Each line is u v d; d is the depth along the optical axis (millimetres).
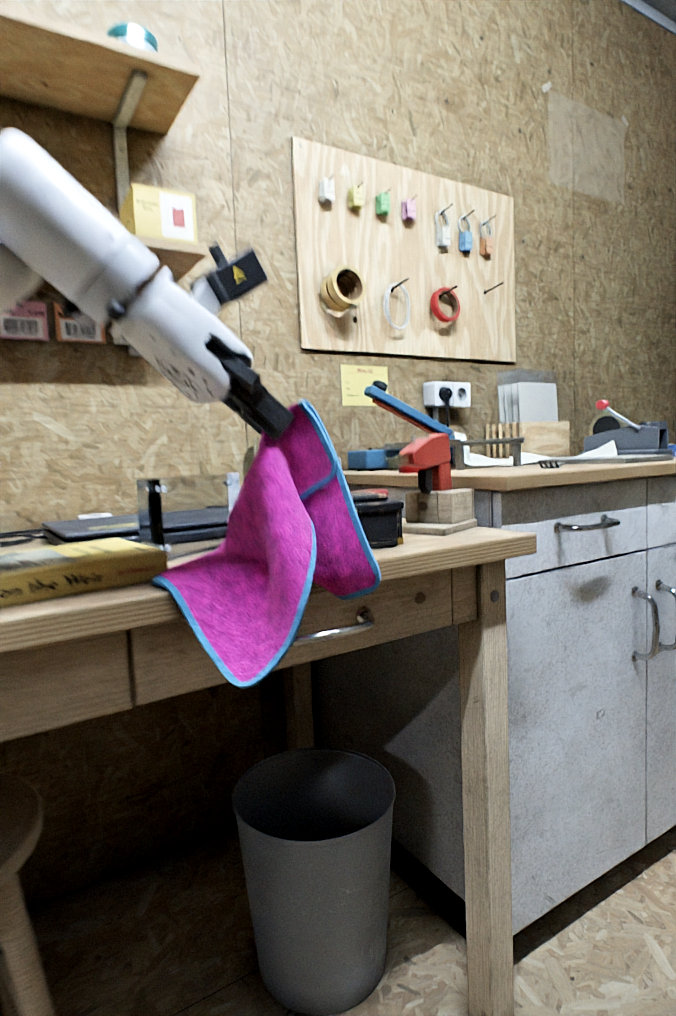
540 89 1802
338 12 1417
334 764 1128
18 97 1066
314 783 1134
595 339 2012
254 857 911
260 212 1338
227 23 1274
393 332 1541
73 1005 951
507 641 912
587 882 1058
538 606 946
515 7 1728
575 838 1032
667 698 1170
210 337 487
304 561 530
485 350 1722
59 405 1139
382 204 1469
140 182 1196
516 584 916
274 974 933
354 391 1498
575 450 1987
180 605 535
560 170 1871
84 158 1138
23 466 1111
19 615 478
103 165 1157
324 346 1433
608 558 1048
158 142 1210
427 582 753
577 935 1047
